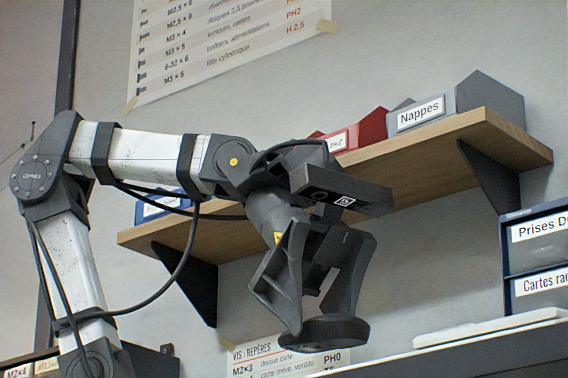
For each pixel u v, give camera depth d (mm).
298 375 1716
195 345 1862
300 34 1919
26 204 1607
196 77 2043
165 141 1592
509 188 1561
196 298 1826
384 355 1638
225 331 1832
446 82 1711
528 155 1540
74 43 2280
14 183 1610
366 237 1460
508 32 1670
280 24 1954
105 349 1497
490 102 1545
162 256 1796
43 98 3487
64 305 1510
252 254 1838
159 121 2073
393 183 1615
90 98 2212
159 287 1950
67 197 1591
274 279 1434
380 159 1552
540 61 1623
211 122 1990
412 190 1634
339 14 1882
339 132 1601
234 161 1534
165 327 1914
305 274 1463
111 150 1610
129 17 2212
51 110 3550
